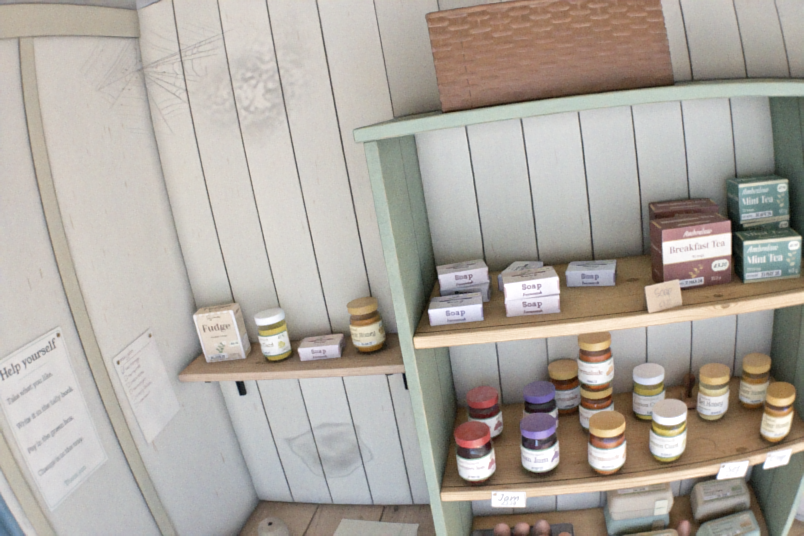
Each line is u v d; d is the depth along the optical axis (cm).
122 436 100.8
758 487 112.0
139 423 107.5
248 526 139.2
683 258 87.2
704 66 97.6
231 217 126.3
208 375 120.0
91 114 102.6
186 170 125.1
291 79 114.6
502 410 123.3
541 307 90.7
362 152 116.3
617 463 92.3
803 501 100.0
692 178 104.1
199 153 123.8
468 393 113.0
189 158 124.1
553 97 78.9
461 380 126.3
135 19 115.5
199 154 123.8
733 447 90.2
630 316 83.5
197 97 119.7
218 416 138.1
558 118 106.5
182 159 124.6
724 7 92.8
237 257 128.9
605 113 104.2
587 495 129.2
